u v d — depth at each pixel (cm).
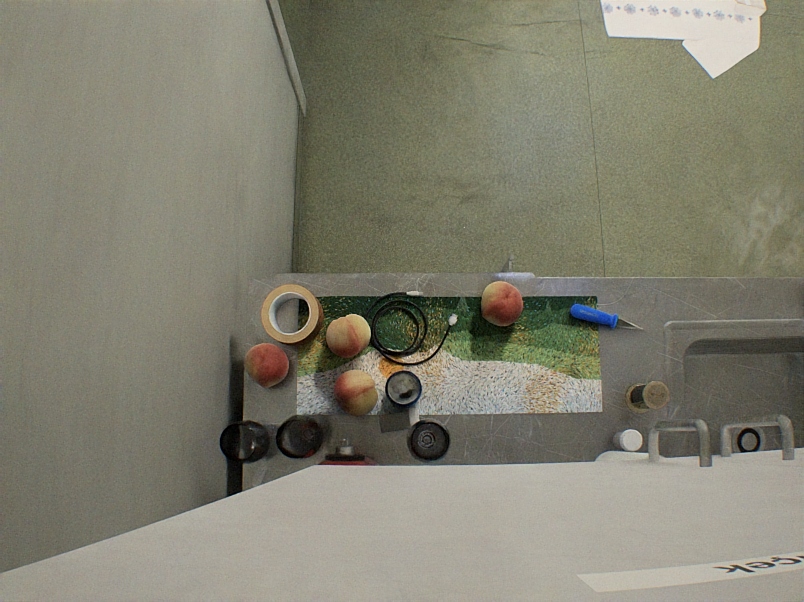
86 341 72.9
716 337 129.9
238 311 146.6
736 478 40.5
